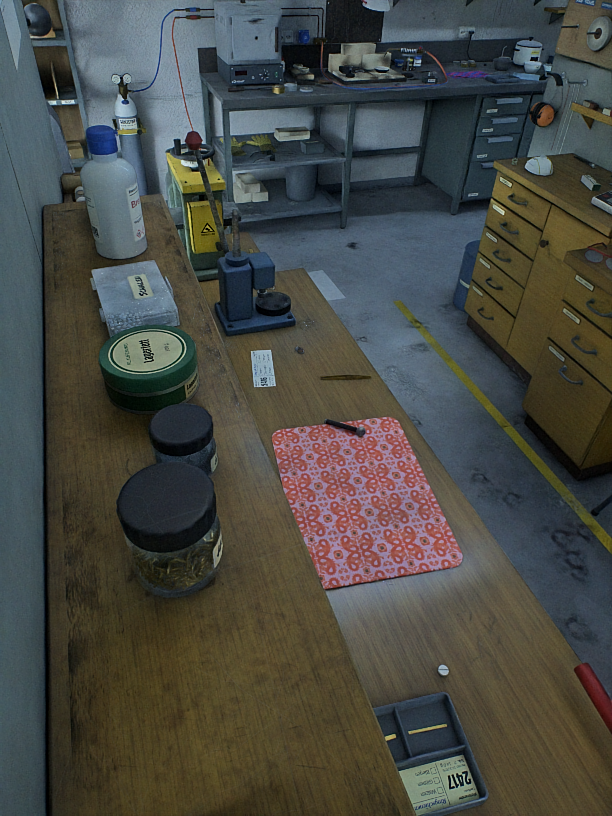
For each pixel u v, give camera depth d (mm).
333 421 1264
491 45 4361
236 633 344
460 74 4041
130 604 356
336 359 1465
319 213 4377
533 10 4306
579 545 2143
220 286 1523
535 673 875
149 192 4232
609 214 2227
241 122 4133
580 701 845
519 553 2108
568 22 2646
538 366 2402
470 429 2604
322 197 4201
